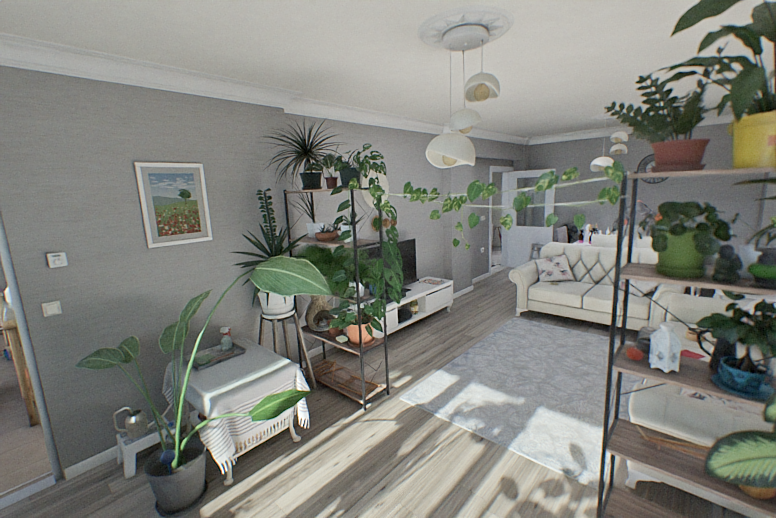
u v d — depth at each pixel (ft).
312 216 10.874
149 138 8.381
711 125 18.448
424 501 6.880
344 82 10.050
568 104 14.224
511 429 8.737
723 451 4.112
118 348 7.862
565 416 9.133
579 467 7.492
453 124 7.561
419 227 17.290
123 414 8.494
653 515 6.127
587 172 22.531
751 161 4.310
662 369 5.355
